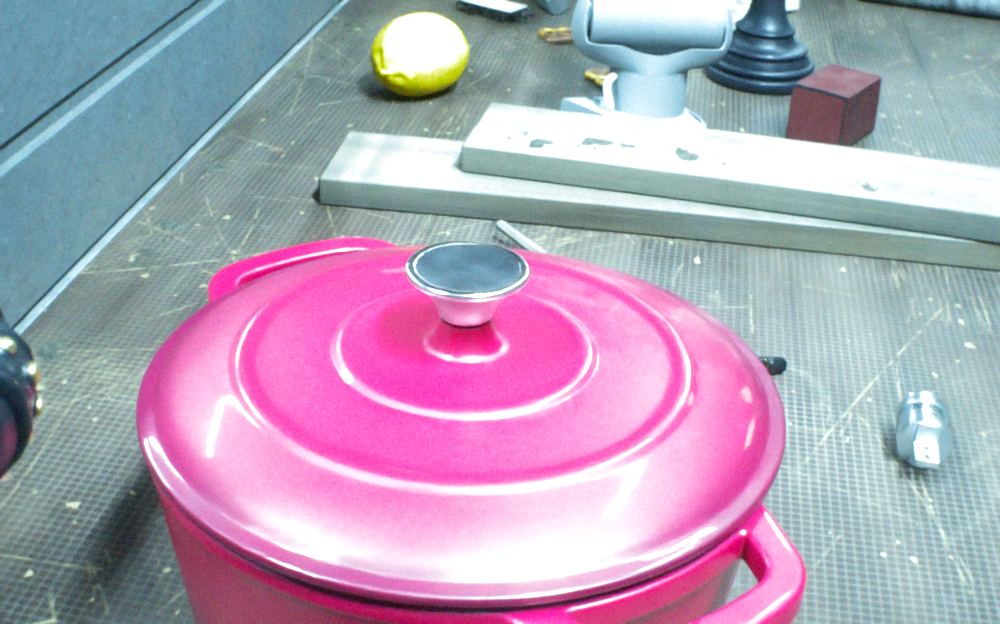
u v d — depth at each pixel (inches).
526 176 37.09
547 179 37.00
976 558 24.49
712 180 35.96
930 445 26.69
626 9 40.18
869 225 35.67
